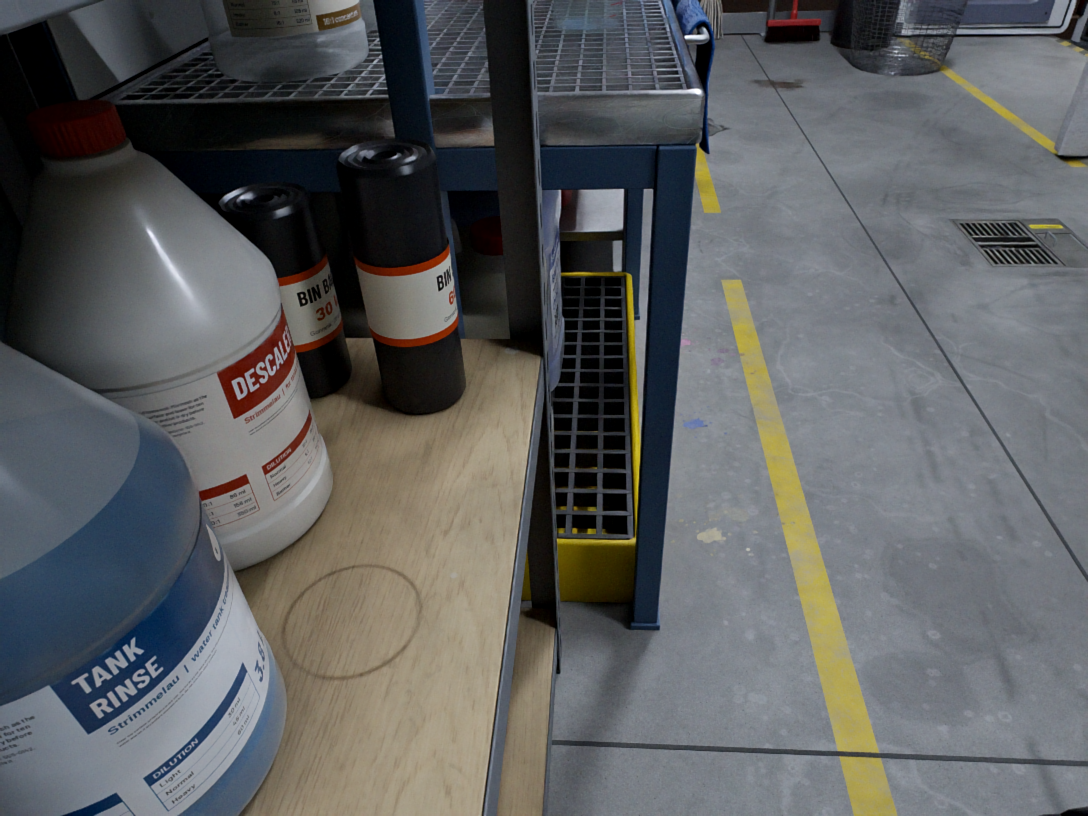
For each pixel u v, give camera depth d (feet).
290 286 1.969
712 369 5.227
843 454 4.482
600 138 2.176
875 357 5.274
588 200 6.136
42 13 0.252
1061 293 5.882
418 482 1.901
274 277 1.545
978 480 4.268
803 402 4.895
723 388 5.047
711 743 3.102
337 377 2.203
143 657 0.982
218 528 1.587
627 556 3.456
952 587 3.685
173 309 1.332
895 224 6.978
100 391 1.343
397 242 1.792
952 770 2.981
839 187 7.723
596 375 4.553
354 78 2.384
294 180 2.310
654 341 2.574
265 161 2.279
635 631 3.547
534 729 2.832
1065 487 4.201
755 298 5.985
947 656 3.384
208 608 1.095
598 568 3.519
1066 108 9.499
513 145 2.052
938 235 6.765
